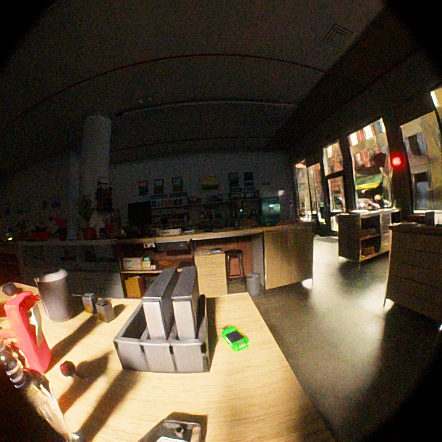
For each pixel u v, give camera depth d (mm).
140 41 2067
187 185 8045
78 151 5452
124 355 191
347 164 4479
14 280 1899
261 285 2678
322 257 3549
